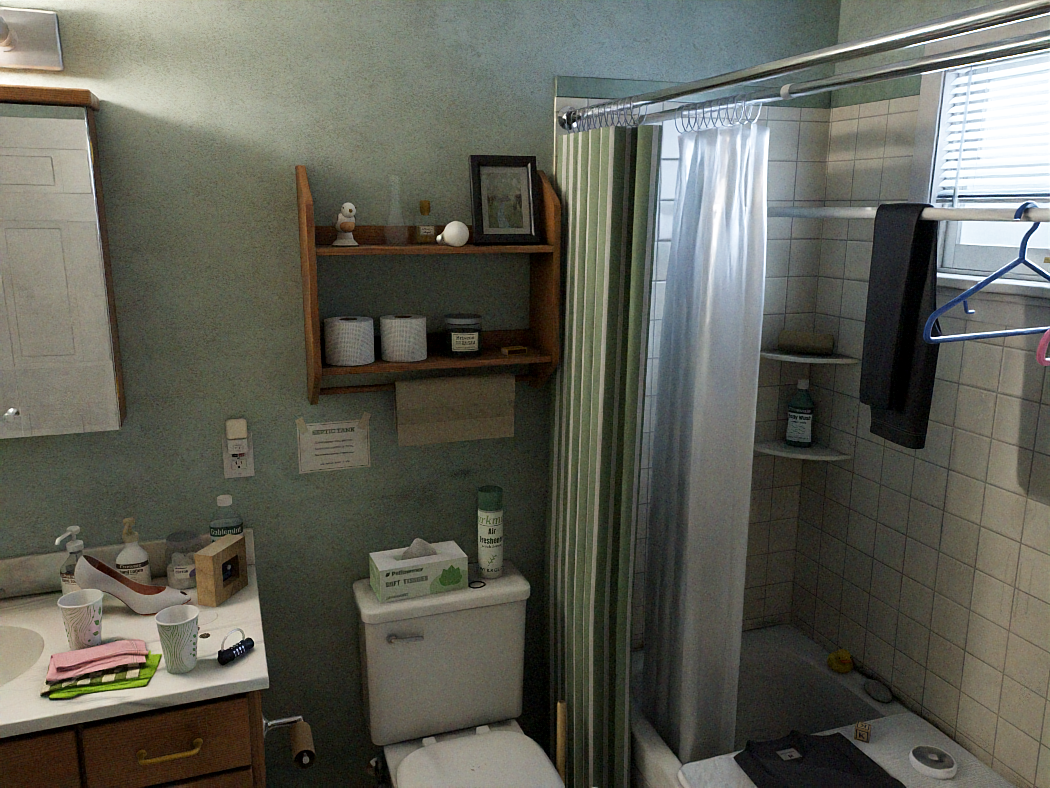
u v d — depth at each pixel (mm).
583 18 2137
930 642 2215
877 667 2405
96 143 1816
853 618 2482
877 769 1964
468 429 2179
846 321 2419
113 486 1994
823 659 2542
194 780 1636
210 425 2038
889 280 1749
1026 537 1928
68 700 1550
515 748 2065
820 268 2507
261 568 2153
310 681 2261
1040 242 1920
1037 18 1814
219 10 1864
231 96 1906
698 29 2246
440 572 2124
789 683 2589
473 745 2075
